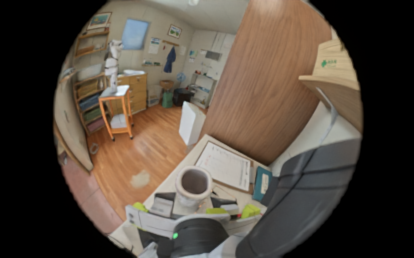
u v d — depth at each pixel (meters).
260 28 0.243
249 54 0.331
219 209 0.074
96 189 0.283
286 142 0.402
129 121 1.140
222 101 0.483
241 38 0.308
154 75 1.953
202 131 0.624
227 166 0.408
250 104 0.426
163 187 0.248
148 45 1.296
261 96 0.387
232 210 0.080
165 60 1.974
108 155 0.734
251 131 0.477
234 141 0.549
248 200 0.277
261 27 0.238
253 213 0.067
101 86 0.722
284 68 0.284
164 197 0.083
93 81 0.627
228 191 0.304
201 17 1.191
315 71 0.129
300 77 0.216
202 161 0.394
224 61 2.196
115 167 0.688
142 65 1.437
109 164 0.658
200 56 2.386
